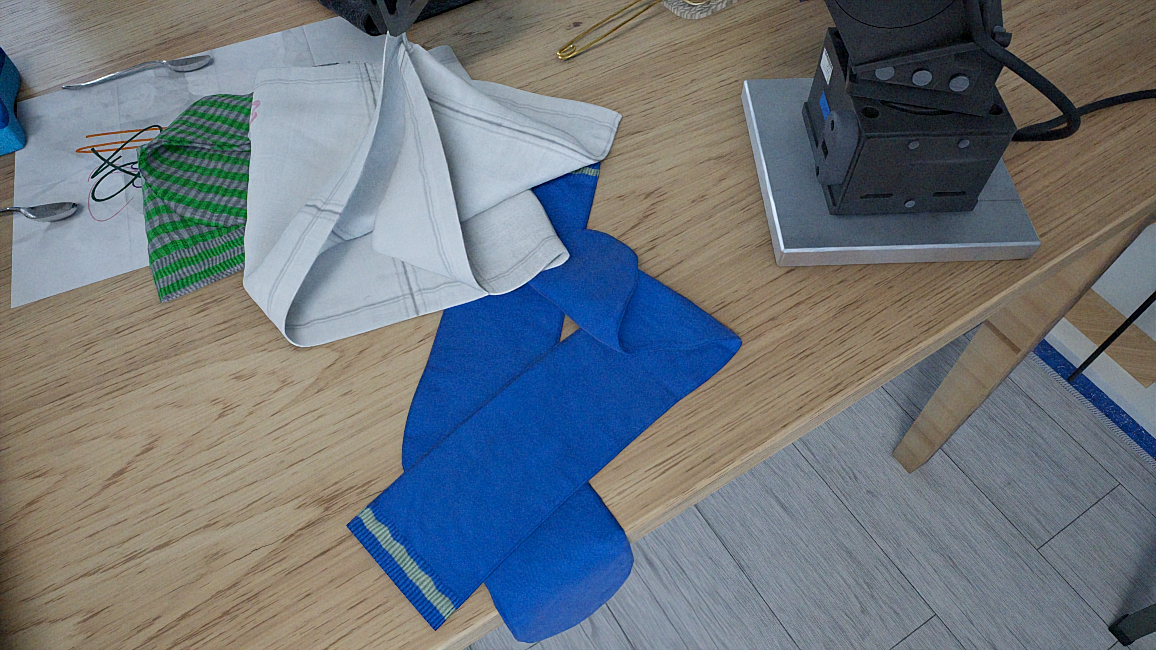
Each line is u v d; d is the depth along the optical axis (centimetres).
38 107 56.9
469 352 43.7
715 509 115.8
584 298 43.9
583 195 50.2
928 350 44.7
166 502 39.3
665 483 39.3
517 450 40.0
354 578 36.9
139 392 43.0
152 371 43.7
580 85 56.7
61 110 56.6
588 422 41.1
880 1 37.1
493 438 40.4
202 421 41.9
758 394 42.0
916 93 41.6
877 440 121.4
